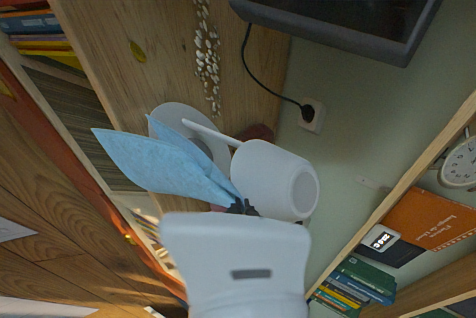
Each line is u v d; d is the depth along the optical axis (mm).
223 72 304
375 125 380
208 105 322
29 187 569
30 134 466
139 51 226
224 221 58
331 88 373
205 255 61
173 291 1302
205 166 210
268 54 333
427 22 176
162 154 199
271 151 247
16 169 528
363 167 447
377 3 176
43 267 744
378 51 200
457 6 250
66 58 276
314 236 695
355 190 496
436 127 340
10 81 333
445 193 404
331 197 545
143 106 264
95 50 205
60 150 443
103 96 233
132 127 271
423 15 170
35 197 593
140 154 209
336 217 587
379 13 180
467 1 244
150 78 250
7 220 578
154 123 216
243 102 361
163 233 51
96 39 201
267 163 243
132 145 204
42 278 769
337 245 670
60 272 802
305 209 325
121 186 556
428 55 289
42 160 550
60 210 659
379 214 322
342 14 191
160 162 206
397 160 404
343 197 527
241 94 348
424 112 334
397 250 520
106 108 246
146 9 210
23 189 563
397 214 399
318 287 618
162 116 279
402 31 181
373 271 553
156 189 271
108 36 205
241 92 345
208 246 59
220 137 287
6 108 422
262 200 278
